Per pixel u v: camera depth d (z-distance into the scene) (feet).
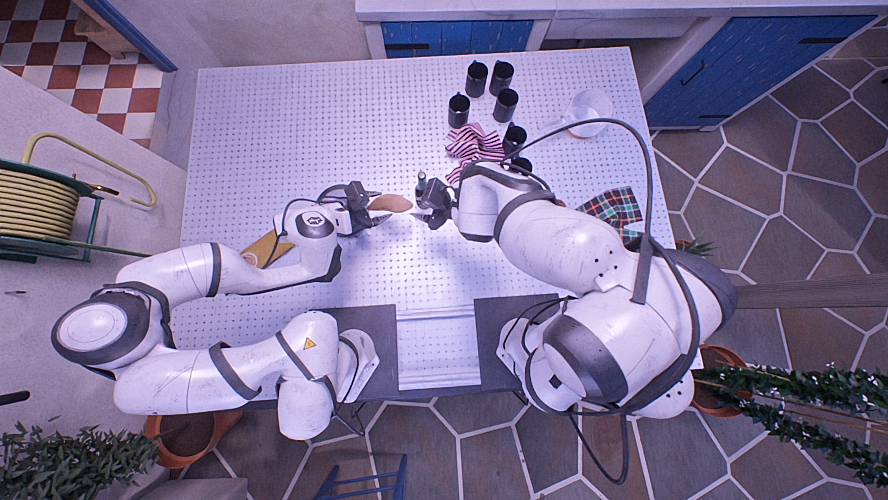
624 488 5.254
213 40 6.271
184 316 3.318
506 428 5.438
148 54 6.428
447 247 3.490
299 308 3.364
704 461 5.347
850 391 2.751
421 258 3.462
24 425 3.422
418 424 5.445
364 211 2.884
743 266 6.074
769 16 3.992
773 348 5.746
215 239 3.496
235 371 1.741
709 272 1.017
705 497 5.231
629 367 0.955
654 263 1.081
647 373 0.972
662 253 1.024
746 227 6.233
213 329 3.291
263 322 3.309
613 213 3.522
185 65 6.874
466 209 2.088
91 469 3.208
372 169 3.684
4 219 2.700
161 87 6.832
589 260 1.072
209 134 3.769
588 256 1.070
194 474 5.267
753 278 6.015
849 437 5.436
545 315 3.222
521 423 5.458
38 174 2.956
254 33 6.138
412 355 3.246
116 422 4.403
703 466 5.331
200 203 3.584
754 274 6.031
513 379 3.090
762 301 4.259
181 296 1.851
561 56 4.029
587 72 3.980
